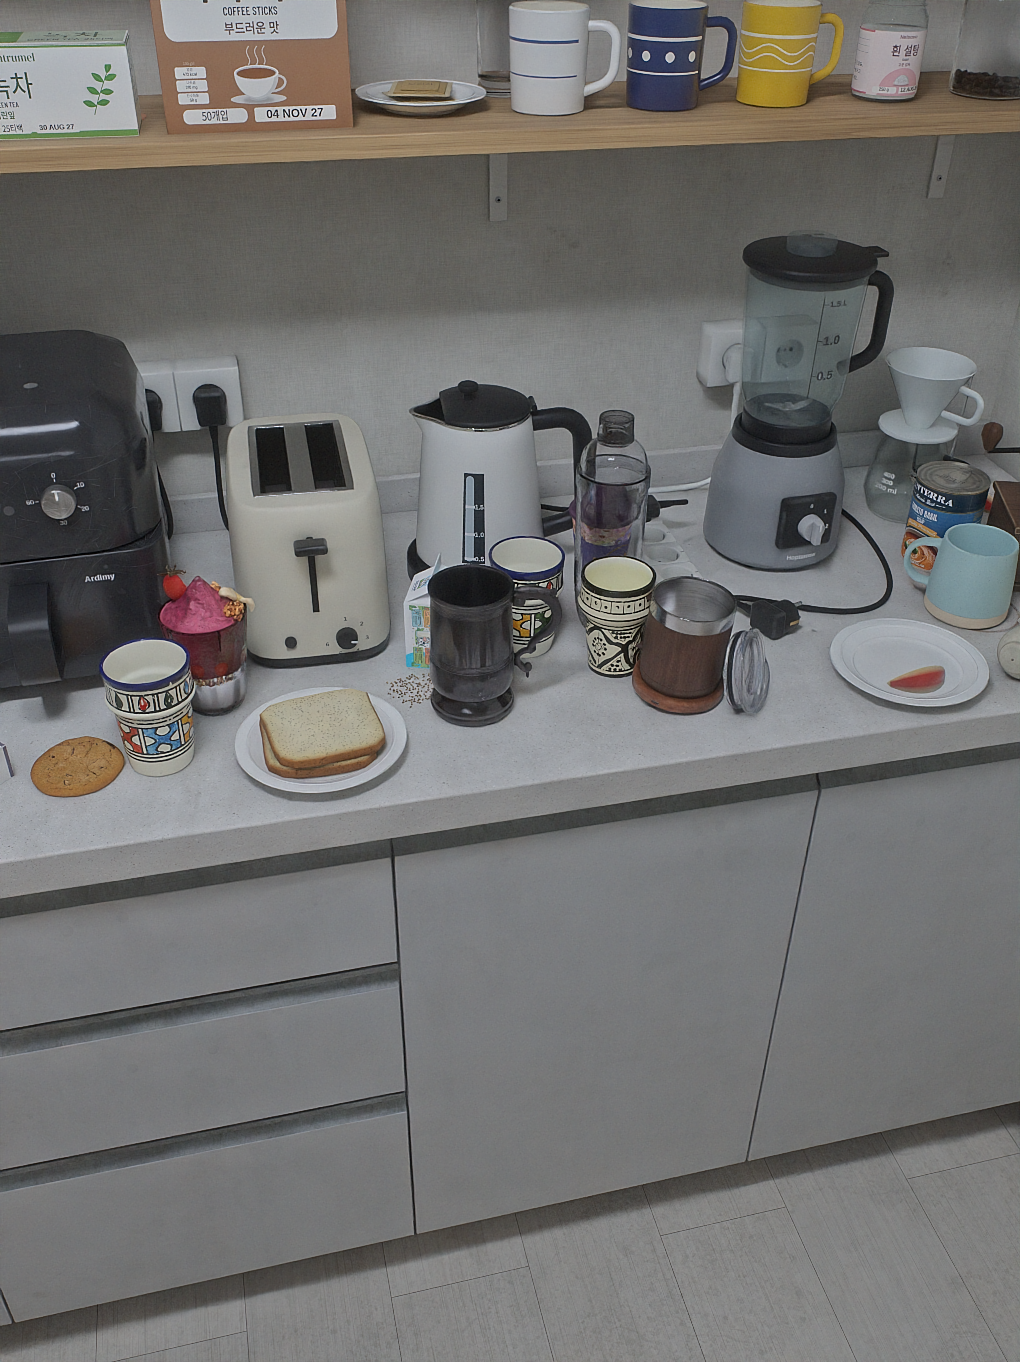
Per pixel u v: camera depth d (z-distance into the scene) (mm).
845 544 1615
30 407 1170
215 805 1178
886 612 1479
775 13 1264
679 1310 1659
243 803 1181
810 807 1356
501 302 1555
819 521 1482
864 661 1381
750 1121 1675
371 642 1369
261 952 1279
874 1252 1730
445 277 1520
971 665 1362
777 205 1571
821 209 1588
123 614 1274
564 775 1222
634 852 1329
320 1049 1385
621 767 1233
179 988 1280
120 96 1144
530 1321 1644
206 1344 1614
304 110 1190
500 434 1390
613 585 1361
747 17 1286
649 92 1282
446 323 1553
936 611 1459
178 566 1544
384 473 1647
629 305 1598
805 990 1540
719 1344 1623
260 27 1142
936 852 1451
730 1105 1642
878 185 1588
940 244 1656
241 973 1289
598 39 1410
